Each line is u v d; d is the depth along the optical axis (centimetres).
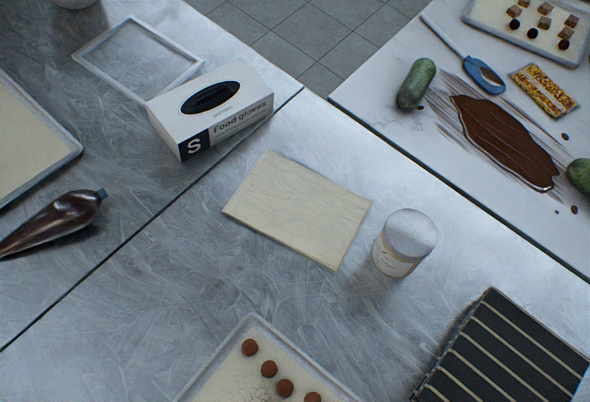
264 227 84.9
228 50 106.0
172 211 85.6
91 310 75.9
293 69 226.2
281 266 82.5
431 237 75.6
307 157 94.1
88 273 78.9
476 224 90.3
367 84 105.0
